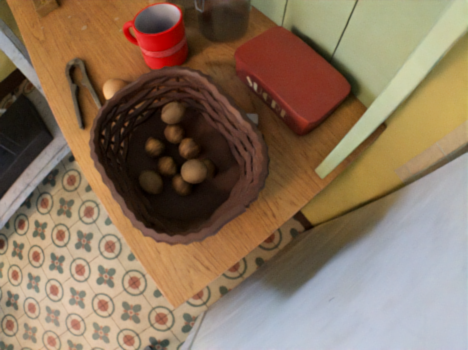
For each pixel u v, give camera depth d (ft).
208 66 1.572
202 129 1.427
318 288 1.168
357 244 1.299
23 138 3.433
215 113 1.346
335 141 1.444
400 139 1.463
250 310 1.746
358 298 0.767
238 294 2.845
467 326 0.315
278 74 1.346
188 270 1.255
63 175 4.372
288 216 1.330
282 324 1.068
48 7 1.731
